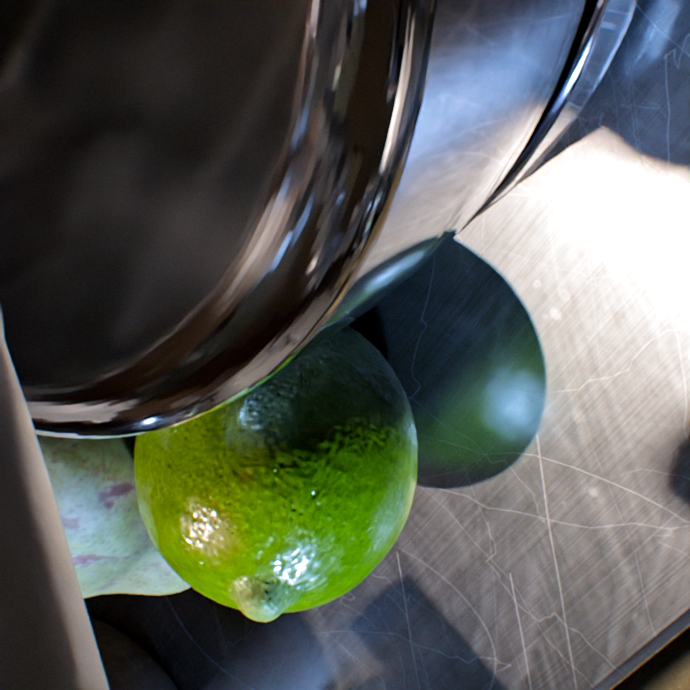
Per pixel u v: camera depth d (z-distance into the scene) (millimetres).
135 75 235
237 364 252
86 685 60
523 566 348
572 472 330
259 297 240
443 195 242
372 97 215
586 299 310
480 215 317
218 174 234
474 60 224
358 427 315
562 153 300
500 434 337
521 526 344
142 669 435
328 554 314
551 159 302
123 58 235
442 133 227
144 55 232
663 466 316
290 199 228
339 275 235
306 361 317
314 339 251
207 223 239
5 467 64
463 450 345
